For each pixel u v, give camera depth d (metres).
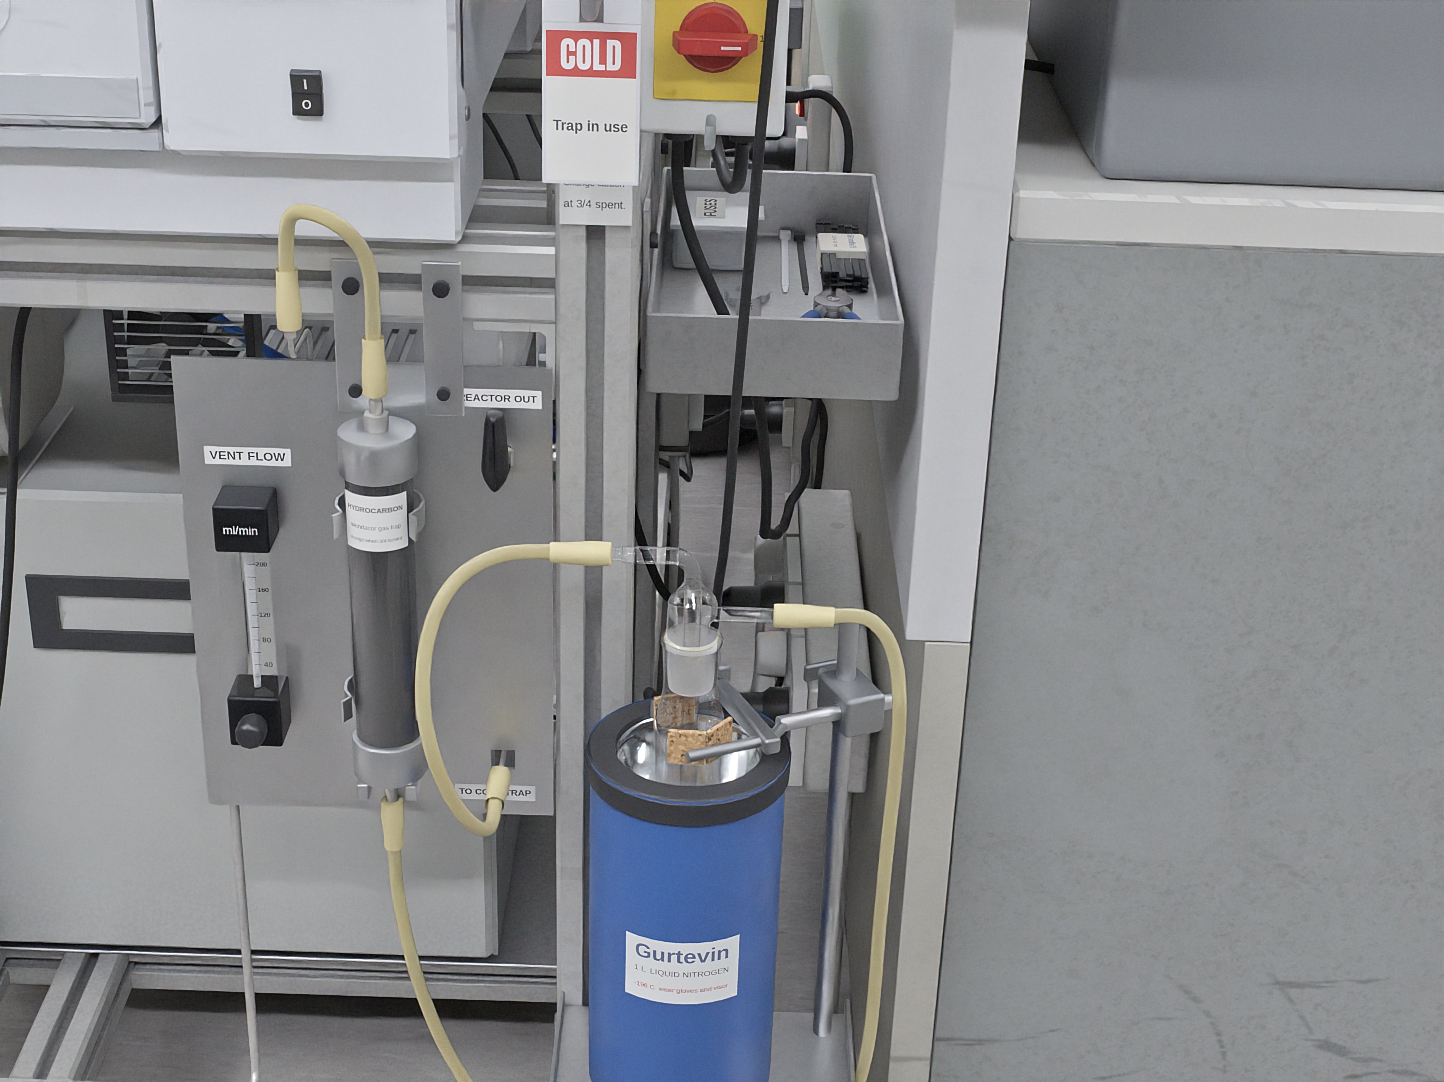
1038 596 1.335
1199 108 1.223
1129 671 1.358
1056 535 1.317
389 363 1.223
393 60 1.108
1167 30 1.204
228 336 1.320
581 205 1.182
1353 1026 1.480
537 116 2.802
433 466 1.251
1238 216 1.225
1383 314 1.253
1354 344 1.261
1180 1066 1.496
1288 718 1.372
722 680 1.298
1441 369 1.267
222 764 1.341
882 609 1.648
